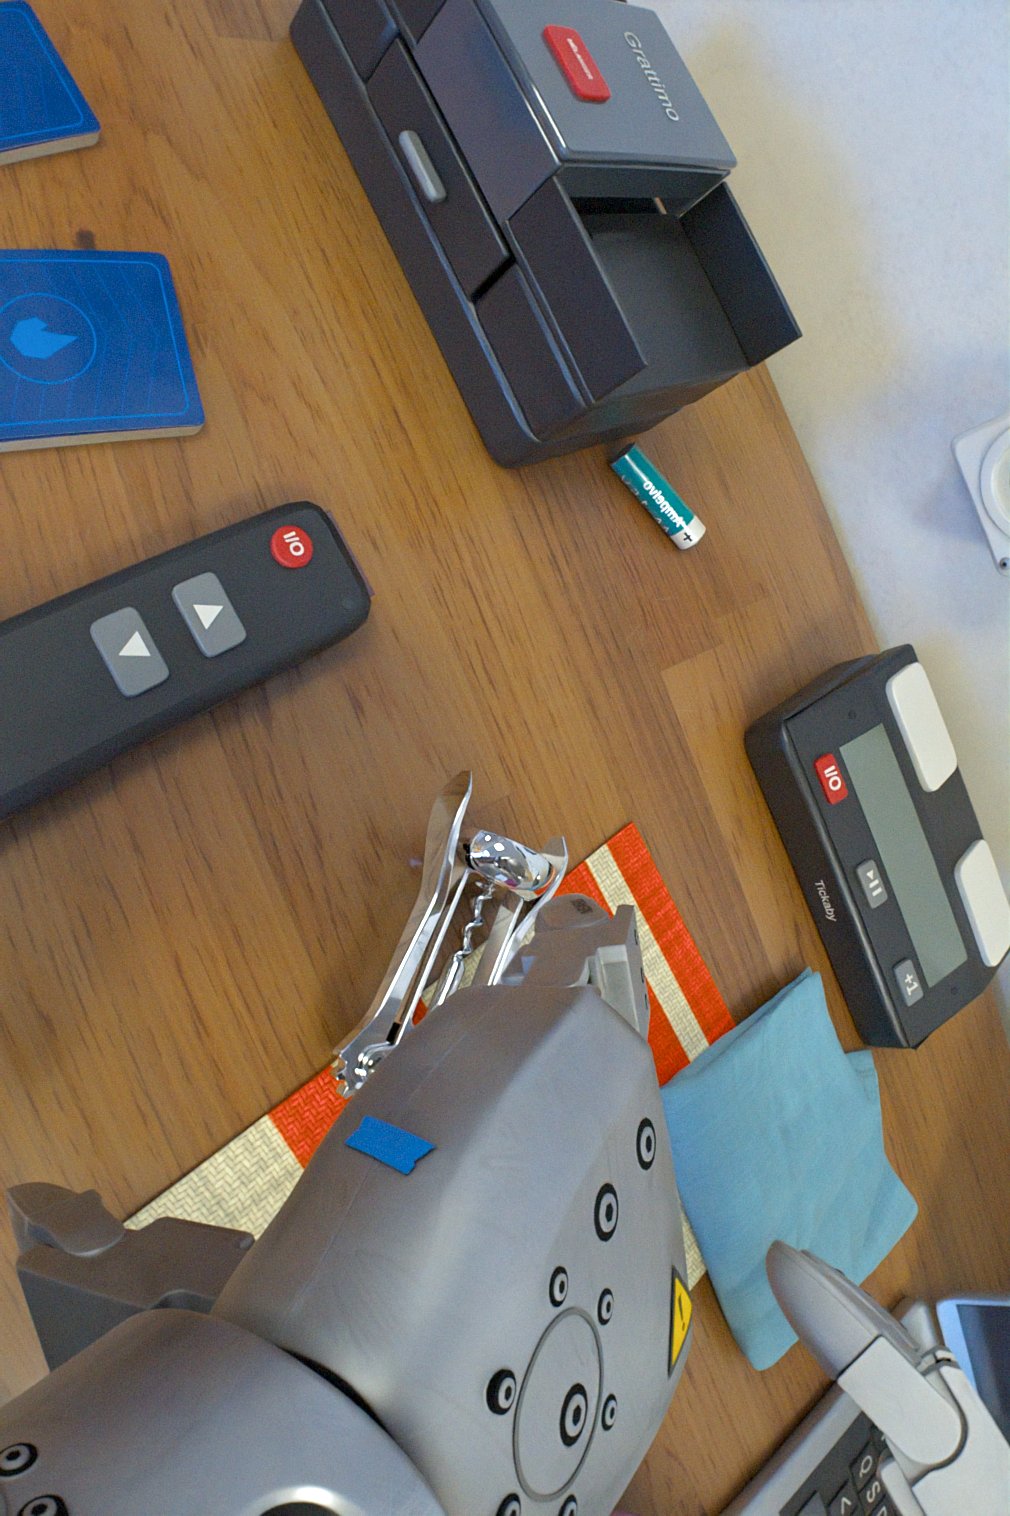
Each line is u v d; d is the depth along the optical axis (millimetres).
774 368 471
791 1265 185
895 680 386
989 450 364
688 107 302
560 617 340
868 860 373
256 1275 100
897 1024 376
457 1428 87
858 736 377
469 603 317
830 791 369
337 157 322
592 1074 131
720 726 380
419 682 299
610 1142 127
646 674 360
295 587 258
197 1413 72
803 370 458
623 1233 126
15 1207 152
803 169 416
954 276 382
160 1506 62
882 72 368
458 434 329
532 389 305
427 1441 84
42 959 216
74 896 224
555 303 282
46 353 238
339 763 276
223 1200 226
